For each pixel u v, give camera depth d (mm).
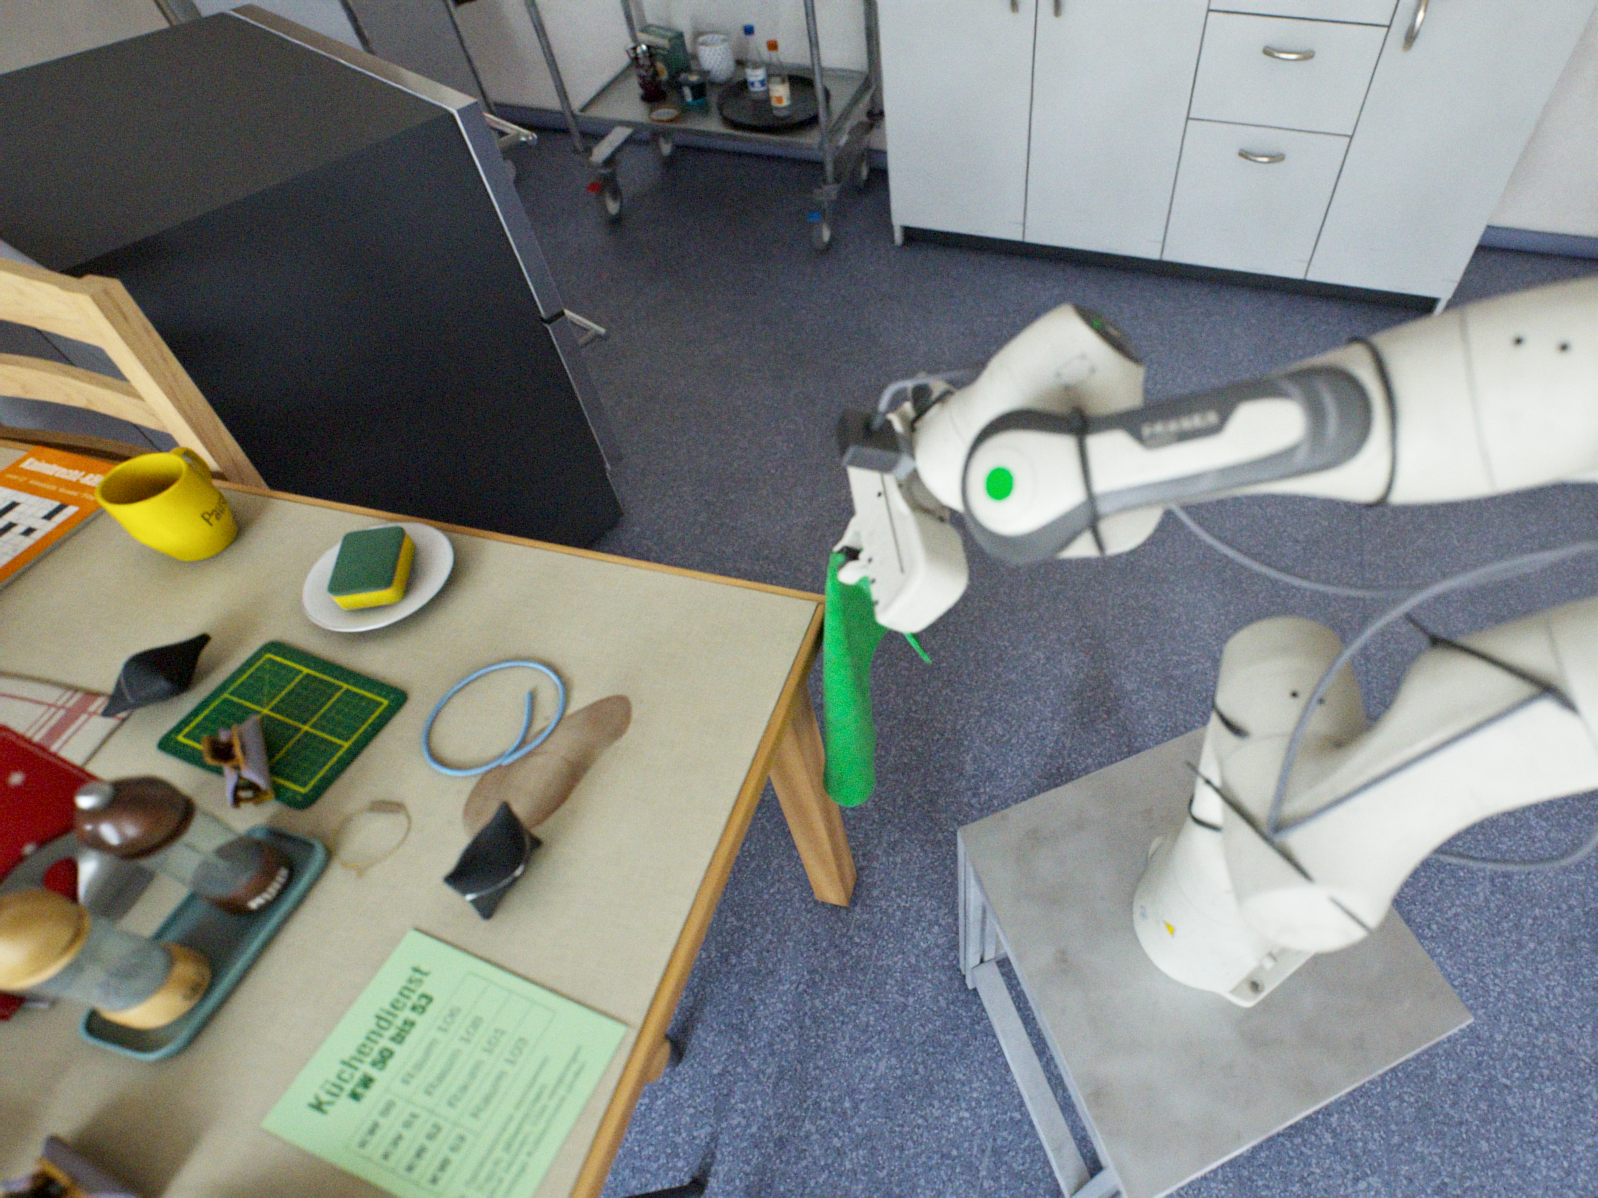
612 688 875
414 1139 643
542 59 2951
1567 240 2664
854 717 911
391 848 775
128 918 738
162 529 916
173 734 837
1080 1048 857
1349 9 1968
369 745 835
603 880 760
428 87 1363
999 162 2408
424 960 717
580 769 822
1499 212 2656
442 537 968
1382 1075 1343
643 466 2115
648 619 926
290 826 786
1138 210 2425
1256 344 2421
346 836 781
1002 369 659
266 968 715
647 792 809
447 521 1628
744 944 1451
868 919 1478
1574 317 459
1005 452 563
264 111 1306
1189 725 1705
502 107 3106
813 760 1118
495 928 734
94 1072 671
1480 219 2245
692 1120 1299
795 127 2518
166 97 1324
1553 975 1433
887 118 2382
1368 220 2308
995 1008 1266
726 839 783
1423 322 513
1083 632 1835
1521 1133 1300
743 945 1450
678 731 847
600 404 1798
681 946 728
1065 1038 862
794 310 2495
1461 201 2222
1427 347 495
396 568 916
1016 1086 1330
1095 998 885
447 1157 636
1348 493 529
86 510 1002
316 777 812
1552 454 478
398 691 868
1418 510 2052
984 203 2509
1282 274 2475
